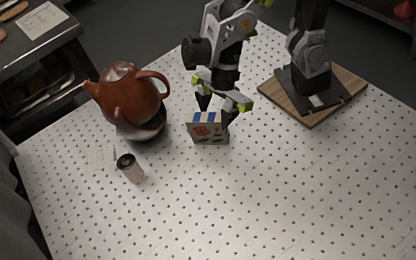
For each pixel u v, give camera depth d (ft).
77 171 2.998
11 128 4.172
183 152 2.876
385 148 2.503
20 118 4.238
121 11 9.508
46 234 2.676
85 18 9.710
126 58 8.143
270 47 3.440
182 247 2.383
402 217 2.180
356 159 2.501
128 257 2.420
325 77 2.753
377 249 2.099
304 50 2.541
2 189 2.558
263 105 3.001
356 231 2.195
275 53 3.371
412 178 2.321
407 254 2.037
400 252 2.055
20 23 4.171
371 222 2.208
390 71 6.204
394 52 6.462
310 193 2.419
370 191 2.334
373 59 6.467
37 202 2.886
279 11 7.978
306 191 2.435
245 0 2.198
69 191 2.884
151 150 2.964
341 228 2.228
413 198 2.237
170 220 2.523
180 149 2.902
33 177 3.065
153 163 2.874
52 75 4.534
